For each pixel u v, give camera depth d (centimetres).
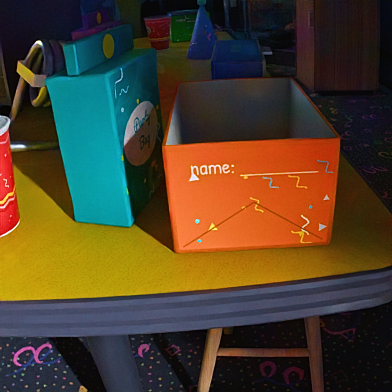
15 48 75.4
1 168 37.7
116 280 33.8
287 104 49.6
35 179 51.7
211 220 34.5
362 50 304.5
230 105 49.8
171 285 32.9
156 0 1287.3
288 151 31.4
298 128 45.5
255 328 123.7
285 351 92.1
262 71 52.6
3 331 32.9
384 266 32.6
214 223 34.7
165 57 116.7
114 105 34.9
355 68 312.0
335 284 31.9
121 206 39.5
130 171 39.5
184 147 31.4
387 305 125.5
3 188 38.7
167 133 33.8
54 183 50.2
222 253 36.0
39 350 119.2
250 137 51.8
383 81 352.6
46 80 34.5
